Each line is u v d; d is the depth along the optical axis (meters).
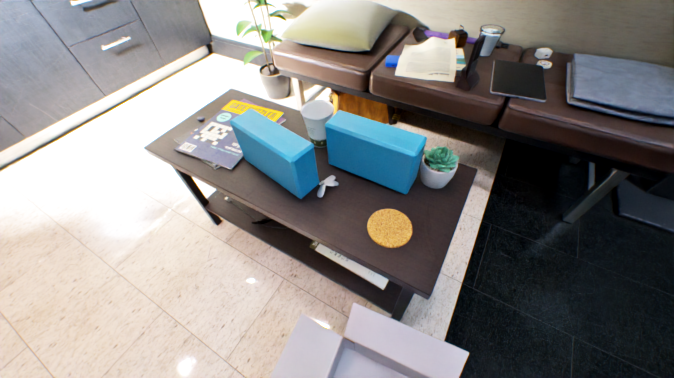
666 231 1.072
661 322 0.873
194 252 1.099
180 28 1.904
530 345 0.847
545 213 1.147
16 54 1.310
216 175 0.741
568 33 1.076
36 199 1.314
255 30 1.503
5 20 1.245
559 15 1.054
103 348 0.892
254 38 1.929
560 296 0.935
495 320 0.896
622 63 0.929
